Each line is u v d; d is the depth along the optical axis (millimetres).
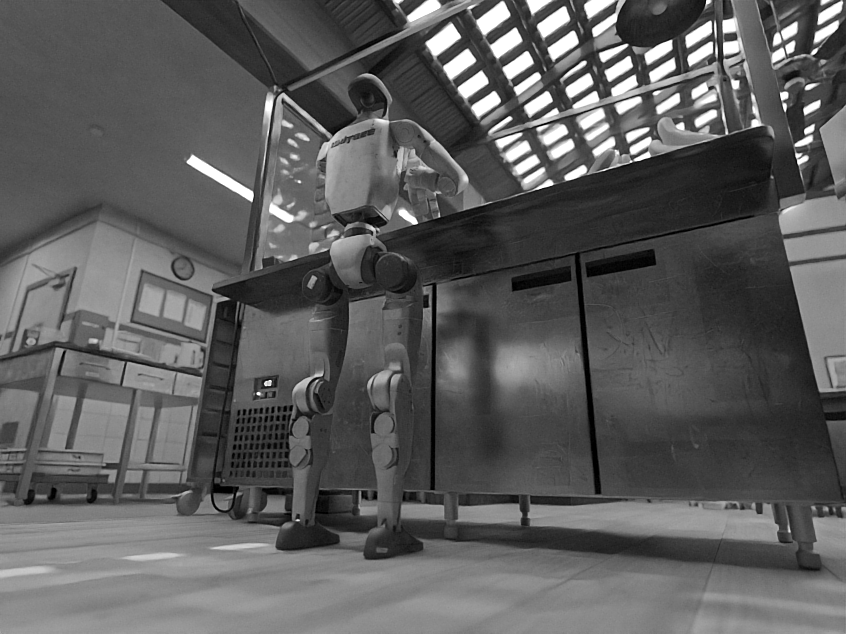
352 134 1387
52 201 4906
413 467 1420
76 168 4373
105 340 4740
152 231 5323
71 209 5047
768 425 1017
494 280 1450
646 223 1264
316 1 2857
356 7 2949
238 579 777
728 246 1148
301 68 2696
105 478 2933
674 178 1155
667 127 1196
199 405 2279
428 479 1385
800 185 1110
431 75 3493
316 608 610
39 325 4870
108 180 4541
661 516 2760
